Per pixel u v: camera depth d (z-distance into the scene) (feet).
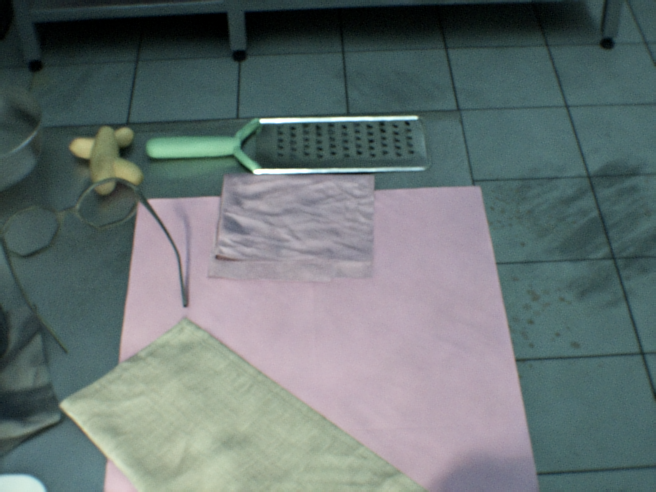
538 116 8.573
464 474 2.883
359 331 3.244
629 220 7.720
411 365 3.149
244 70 9.071
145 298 3.352
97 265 3.463
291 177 3.702
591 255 7.486
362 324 3.263
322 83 8.922
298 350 3.196
